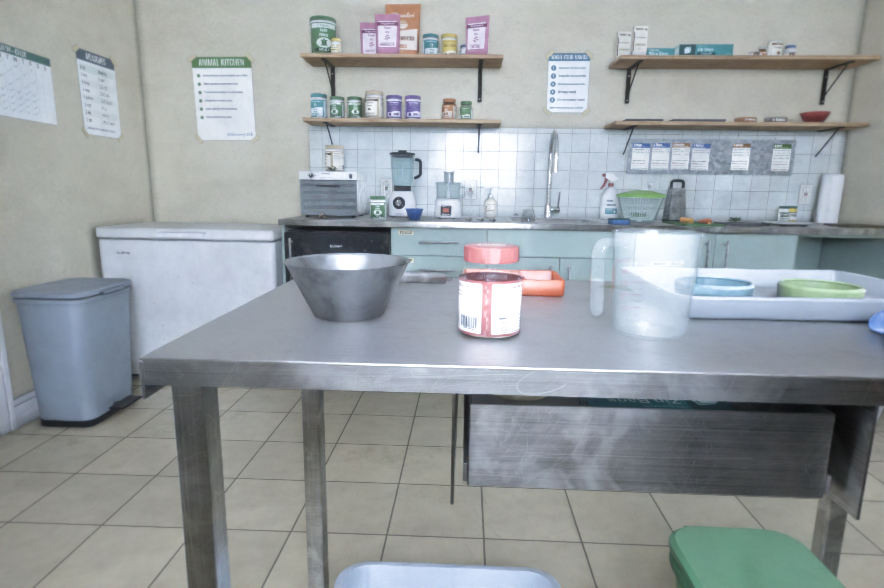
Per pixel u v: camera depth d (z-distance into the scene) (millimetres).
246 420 2542
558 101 3241
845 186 3202
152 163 3407
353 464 2151
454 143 3294
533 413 647
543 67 3210
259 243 2860
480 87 3193
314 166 3352
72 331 2341
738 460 648
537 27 3170
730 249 2780
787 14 3107
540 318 747
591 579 1535
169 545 1654
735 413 637
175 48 3271
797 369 546
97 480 2012
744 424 640
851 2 3084
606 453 653
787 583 877
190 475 611
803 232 2711
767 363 564
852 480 627
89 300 2357
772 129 3159
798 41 3132
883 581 1551
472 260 629
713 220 3321
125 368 2658
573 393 544
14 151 2402
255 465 2133
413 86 3259
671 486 658
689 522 1808
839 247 3154
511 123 3277
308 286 687
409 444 2326
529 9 3154
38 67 2523
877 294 907
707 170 3263
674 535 994
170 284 2922
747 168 3248
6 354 2362
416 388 550
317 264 791
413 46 3114
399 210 3122
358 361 550
